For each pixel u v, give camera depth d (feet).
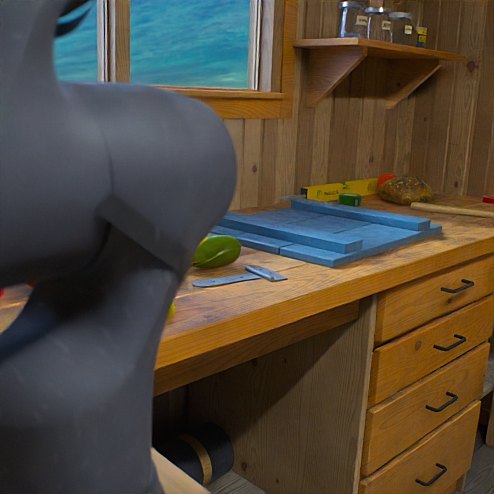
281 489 5.314
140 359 1.167
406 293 4.553
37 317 1.233
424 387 5.115
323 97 6.424
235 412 5.584
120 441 1.165
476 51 7.201
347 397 4.637
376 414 4.616
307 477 5.067
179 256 1.187
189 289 3.579
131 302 1.156
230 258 3.997
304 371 4.906
